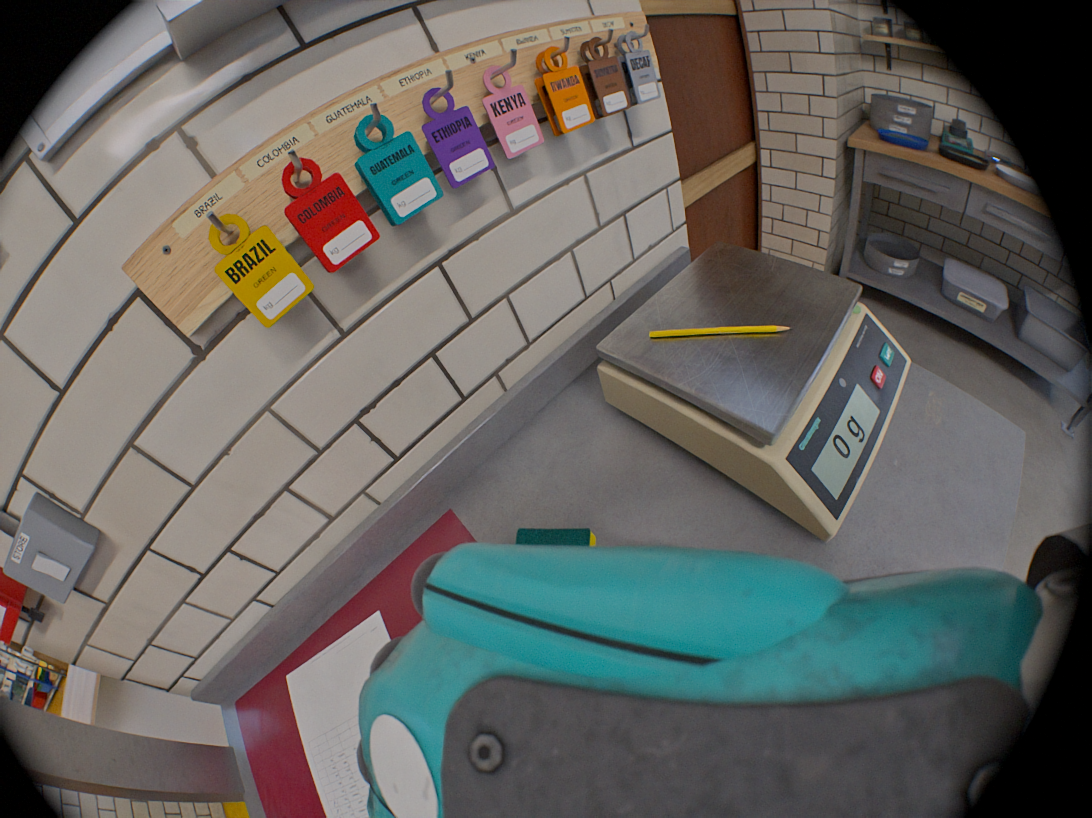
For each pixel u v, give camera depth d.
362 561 0.491
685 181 1.036
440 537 0.489
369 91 0.219
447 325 0.423
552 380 0.535
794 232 1.294
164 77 0.124
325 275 0.311
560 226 0.436
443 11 0.209
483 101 0.263
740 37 0.778
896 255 1.131
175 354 0.255
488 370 0.495
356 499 0.470
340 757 0.342
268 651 0.460
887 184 0.829
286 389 0.344
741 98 0.968
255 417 0.336
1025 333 0.627
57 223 0.128
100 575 0.270
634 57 0.288
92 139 0.114
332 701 0.393
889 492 0.288
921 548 0.241
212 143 0.185
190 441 0.299
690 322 0.388
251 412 0.330
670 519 0.387
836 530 0.273
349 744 0.351
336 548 0.469
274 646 0.463
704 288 0.413
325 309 0.329
